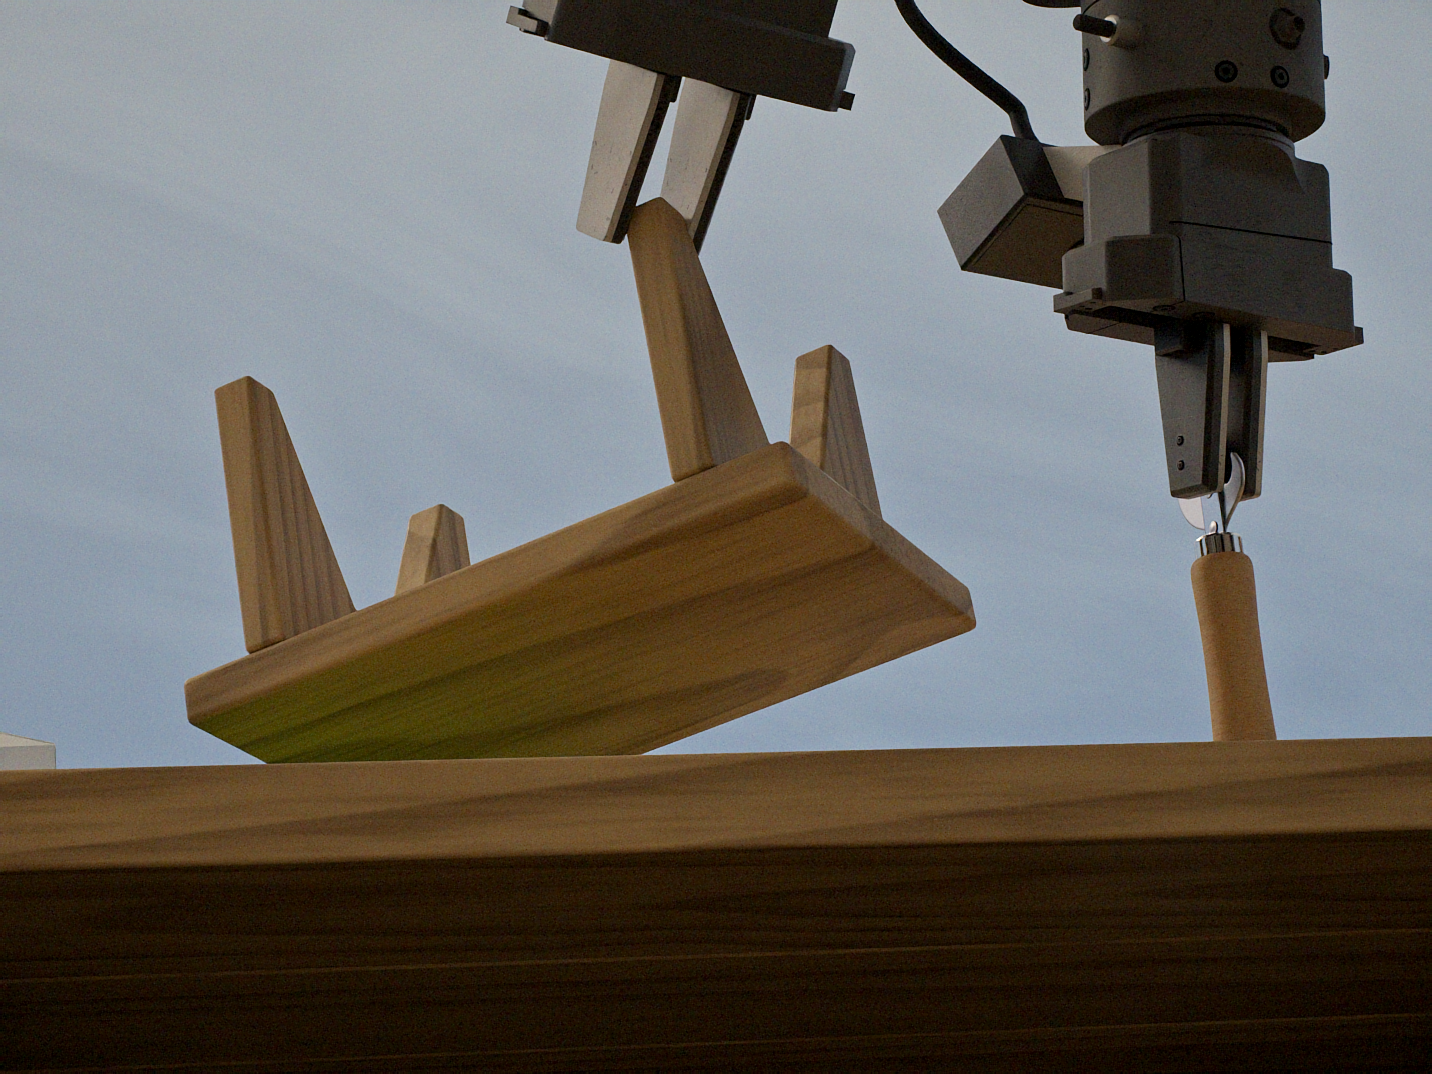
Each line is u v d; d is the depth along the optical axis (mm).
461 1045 1319
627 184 1279
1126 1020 1376
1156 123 1363
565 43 1248
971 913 1203
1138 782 1137
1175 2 1349
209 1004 1229
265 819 1078
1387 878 1207
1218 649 1333
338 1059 1324
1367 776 1153
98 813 1068
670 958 1226
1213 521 1355
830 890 1159
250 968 1188
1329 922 1258
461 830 1089
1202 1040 1422
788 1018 1324
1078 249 1342
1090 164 1367
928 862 1138
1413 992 1374
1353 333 1373
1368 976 1342
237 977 1198
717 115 1293
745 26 1268
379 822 1084
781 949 1226
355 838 1081
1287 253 1363
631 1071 1385
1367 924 1265
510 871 1105
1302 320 1358
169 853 1069
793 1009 1311
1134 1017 1373
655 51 1253
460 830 1089
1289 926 1258
